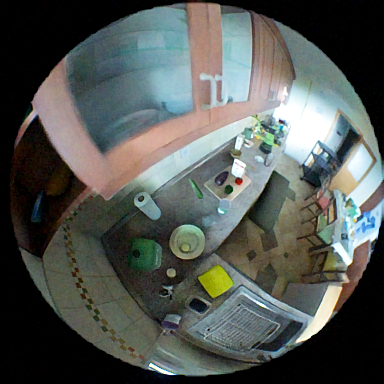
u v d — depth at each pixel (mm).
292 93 1304
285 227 1429
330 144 2176
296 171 2156
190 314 365
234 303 395
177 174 901
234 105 364
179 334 257
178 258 583
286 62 354
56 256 132
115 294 297
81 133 105
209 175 946
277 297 792
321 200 1145
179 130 275
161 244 634
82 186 188
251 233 1456
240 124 1164
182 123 266
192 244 628
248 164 1015
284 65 378
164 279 504
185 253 591
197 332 272
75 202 169
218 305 396
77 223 393
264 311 312
